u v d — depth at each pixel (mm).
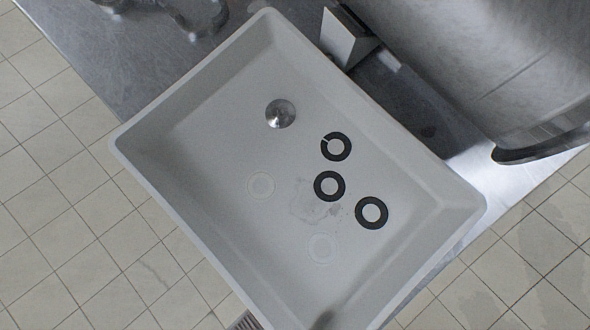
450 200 419
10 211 1306
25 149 1353
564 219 1253
